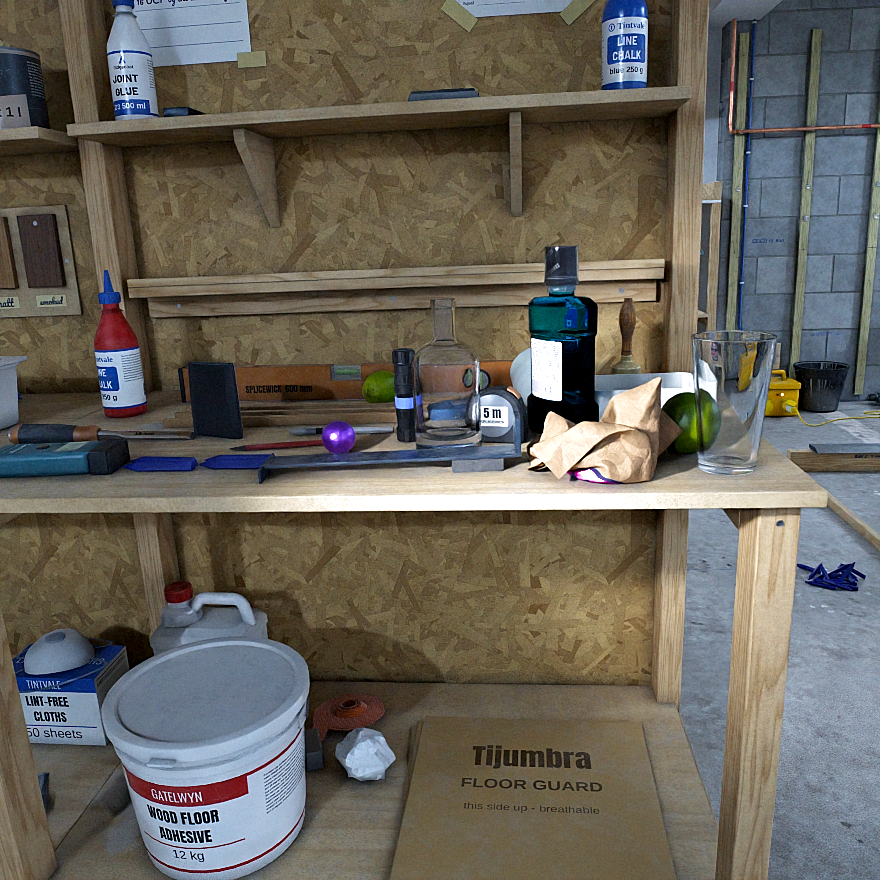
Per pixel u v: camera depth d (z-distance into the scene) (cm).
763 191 452.9
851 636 209.7
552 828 116.4
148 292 134.6
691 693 187.6
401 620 156.2
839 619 218.9
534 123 129.7
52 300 144.7
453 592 153.5
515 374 115.5
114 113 124.9
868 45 427.9
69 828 121.3
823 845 139.4
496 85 128.7
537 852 112.0
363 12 127.6
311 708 150.8
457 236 135.7
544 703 149.3
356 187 135.1
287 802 113.2
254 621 141.4
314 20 128.6
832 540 273.3
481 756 133.4
